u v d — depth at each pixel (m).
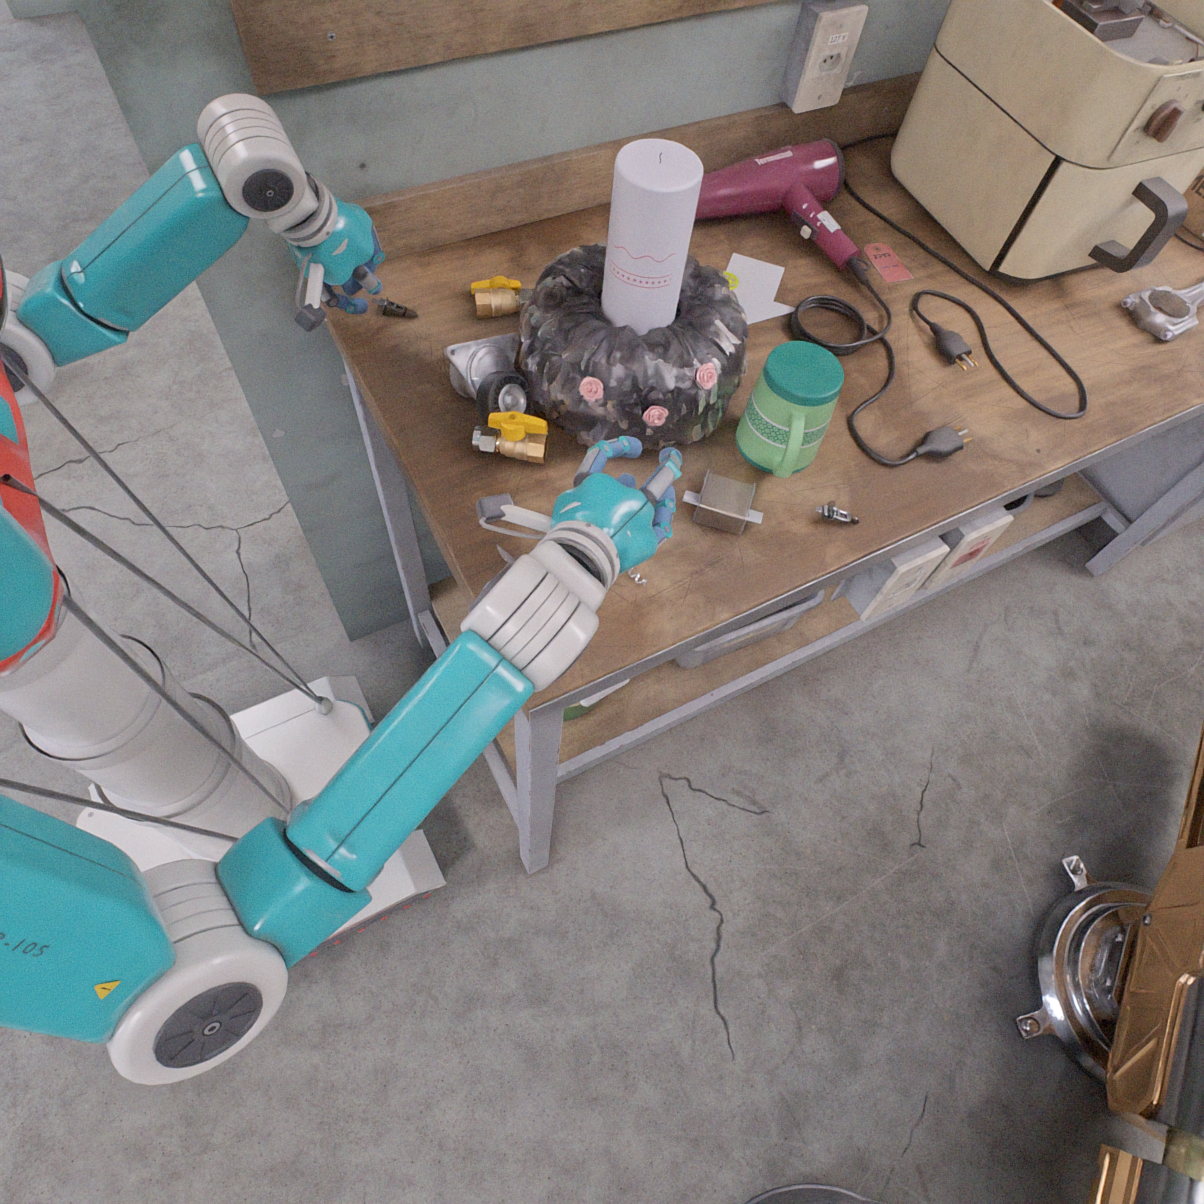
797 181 1.010
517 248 0.987
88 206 2.275
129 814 0.728
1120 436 0.911
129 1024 0.402
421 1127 1.264
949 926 1.481
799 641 1.563
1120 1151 1.139
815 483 0.839
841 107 1.100
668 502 0.673
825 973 1.425
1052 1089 1.361
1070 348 0.979
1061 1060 1.384
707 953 1.426
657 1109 1.302
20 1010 0.361
